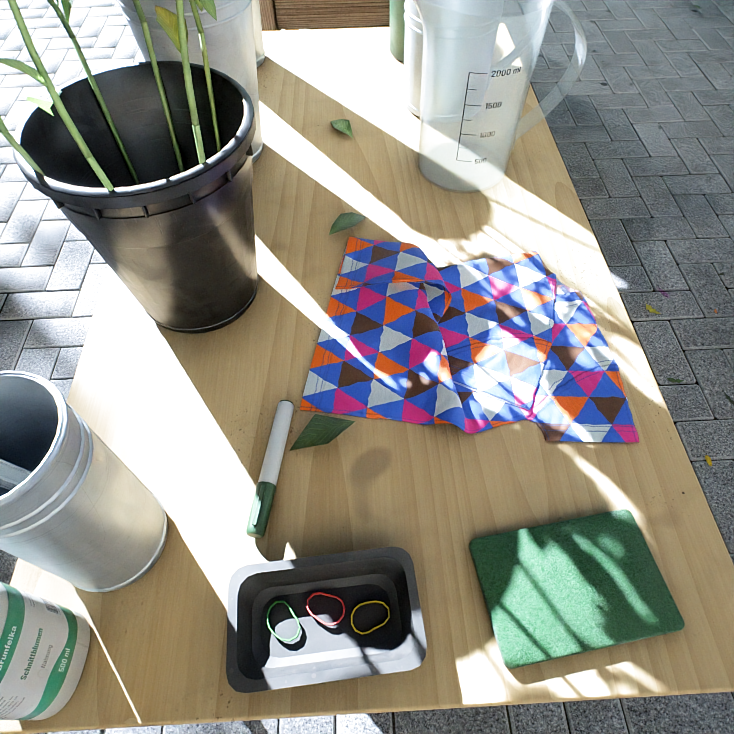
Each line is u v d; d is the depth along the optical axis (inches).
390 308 23.61
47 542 13.28
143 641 16.74
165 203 16.58
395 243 25.98
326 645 16.56
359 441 20.58
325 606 17.19
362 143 31.52
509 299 24.33
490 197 28.66
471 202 28.44
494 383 21.78
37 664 13.96
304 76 35.87
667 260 66.32
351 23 46.34
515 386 21.68
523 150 31.00
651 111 84.87
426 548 18.27
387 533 18.57
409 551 18.22
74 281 65.13
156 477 19.82
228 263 20.64
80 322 61.51
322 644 16.58
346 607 17.17
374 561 17.25
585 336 23.23
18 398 13.84
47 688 14.52
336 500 19.26
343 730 39.44
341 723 39.68
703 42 97.54
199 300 21.32
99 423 21.12
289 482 19.66
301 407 21.36
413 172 29.93
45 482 11.94
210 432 20.85
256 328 23.75
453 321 23.62
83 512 13.54
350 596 17.36
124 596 17.49
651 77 90.71
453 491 19.41
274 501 19.26
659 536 18.43
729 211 71.30
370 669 15.40
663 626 16.53
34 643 13.81
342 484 19.60
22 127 17.59
